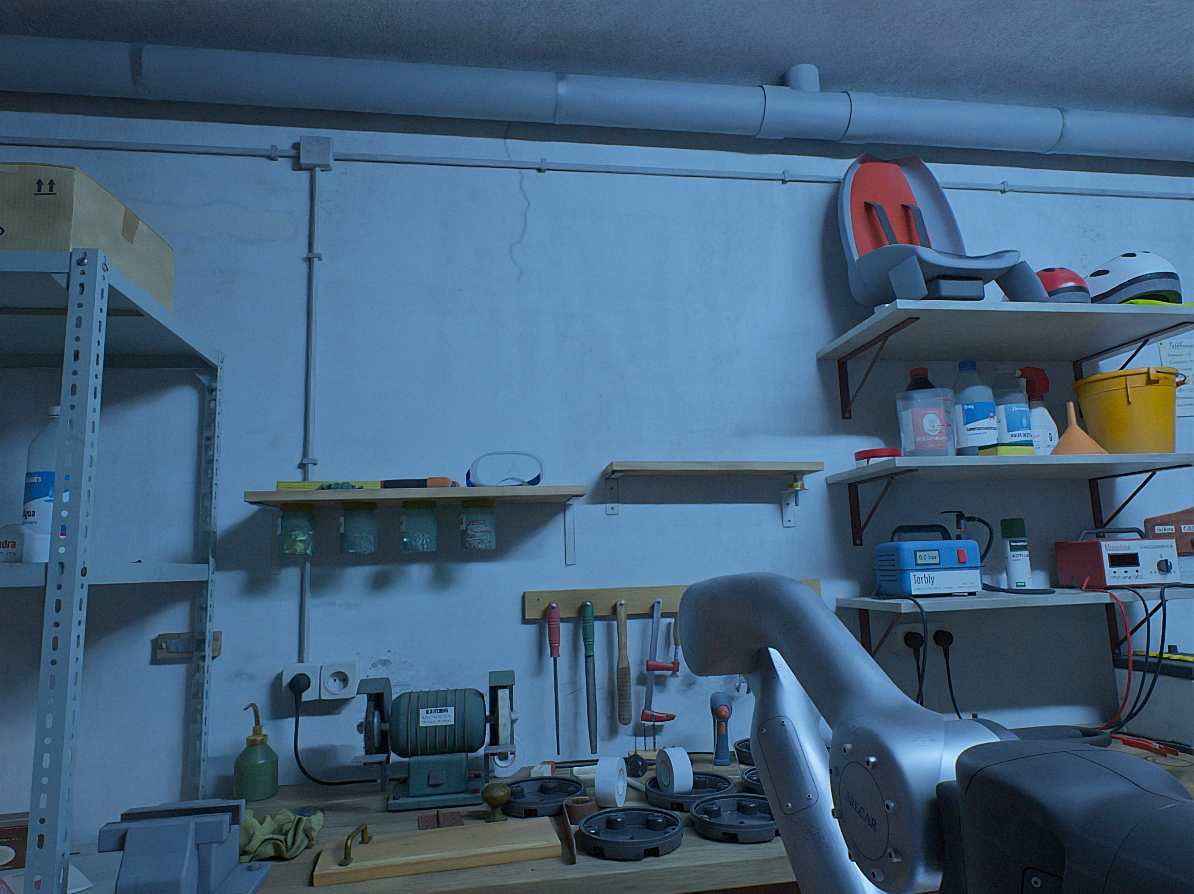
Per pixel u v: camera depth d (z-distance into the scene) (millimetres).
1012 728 1807
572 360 1783
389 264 1752
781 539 1793
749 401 1835
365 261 1744
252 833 1123
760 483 1807
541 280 1802
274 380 1671
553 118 1776
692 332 1841
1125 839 217
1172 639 1909
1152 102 2070
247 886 994
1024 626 1853
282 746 1559
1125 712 1711
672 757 1331
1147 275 1653
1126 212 2094
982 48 1825
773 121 1829
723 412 1821
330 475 1658
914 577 1613
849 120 1856
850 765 334
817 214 1944
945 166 2027
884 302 1768
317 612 1610
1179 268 2091
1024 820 240
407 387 1714
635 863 1061
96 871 1317
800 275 1910
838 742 349
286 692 1533
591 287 1819
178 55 1612
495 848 1087
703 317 1851
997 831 251
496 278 1786
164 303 1452
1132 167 2121
